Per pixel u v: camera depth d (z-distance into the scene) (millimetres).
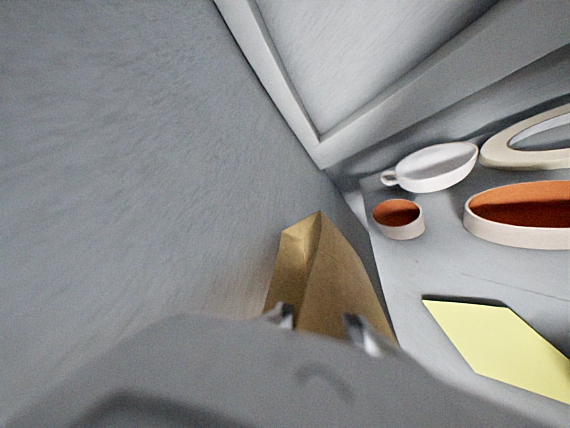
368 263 717
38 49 124
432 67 296
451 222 320
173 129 169
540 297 244
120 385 54
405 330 288
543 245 247
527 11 262
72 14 143
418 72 311
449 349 259
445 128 407
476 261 280
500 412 53
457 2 282
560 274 246
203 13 257
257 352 60
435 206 347
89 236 110
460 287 276
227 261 175
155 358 62
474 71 299
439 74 301
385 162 503
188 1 240
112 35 157
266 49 303
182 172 163
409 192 394
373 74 340
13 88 112
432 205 351
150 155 146
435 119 393
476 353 242
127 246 120
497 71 300
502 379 229
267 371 53
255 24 285
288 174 343
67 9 142
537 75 339
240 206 211
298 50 329
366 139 404
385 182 420
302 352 60
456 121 394
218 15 286
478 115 384
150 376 55
